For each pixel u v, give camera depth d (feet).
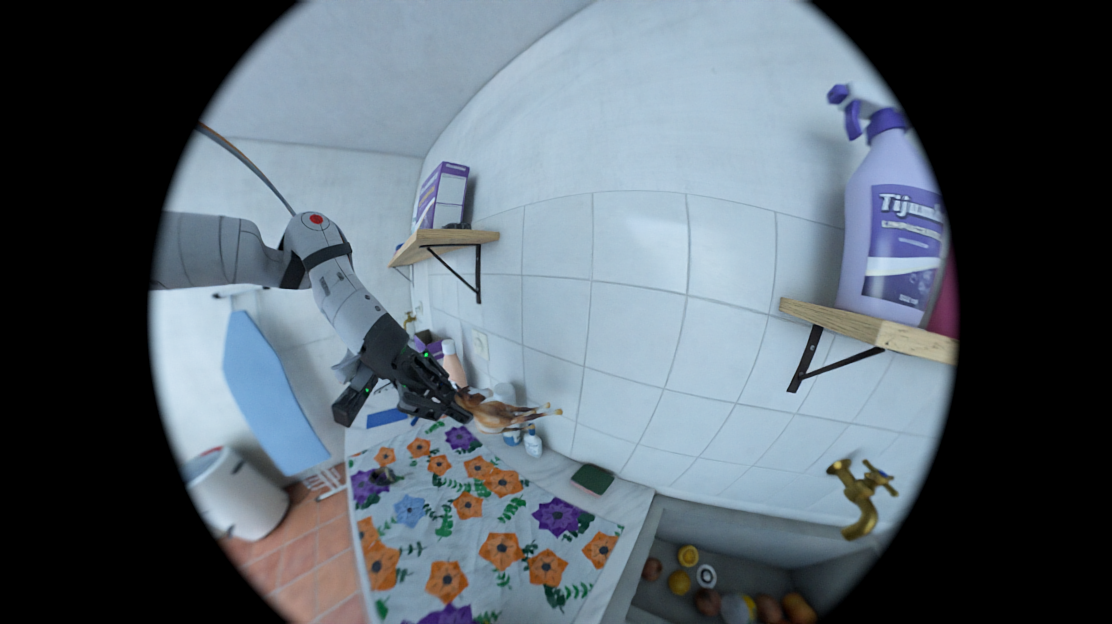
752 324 0.474
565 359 1.149
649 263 0.756
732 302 0.535
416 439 1.216
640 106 0.454
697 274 0.626
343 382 0.324
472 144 1.333
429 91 0.801
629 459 0.996
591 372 1.058
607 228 0.832
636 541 0.487
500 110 0.995
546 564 0.368
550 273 1.086
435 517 0.534
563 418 1.278
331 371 1.736
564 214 0.947
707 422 0.648
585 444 1.209
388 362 0.444
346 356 0.366
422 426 1.421
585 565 0.353
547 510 0.802
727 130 0.263
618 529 0.585
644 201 0.683
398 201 2.562
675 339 0.745
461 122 1.441
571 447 1.315
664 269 0.719
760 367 0.448
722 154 0.344
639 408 0.909
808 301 0.243
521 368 1.419
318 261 0.234
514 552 0.433
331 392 1.663
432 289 2.358
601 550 0.445
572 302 1.042
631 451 0.976
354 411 0.357
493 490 0.932
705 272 0.599
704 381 0.663
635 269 0.803
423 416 0.479
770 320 0.403
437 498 0.698
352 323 0.353
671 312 0.739
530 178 1.018
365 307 0.407
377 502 0.412
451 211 1.234
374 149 1.396
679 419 0.760
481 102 1.121
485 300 1.519
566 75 0.543
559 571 0.322
